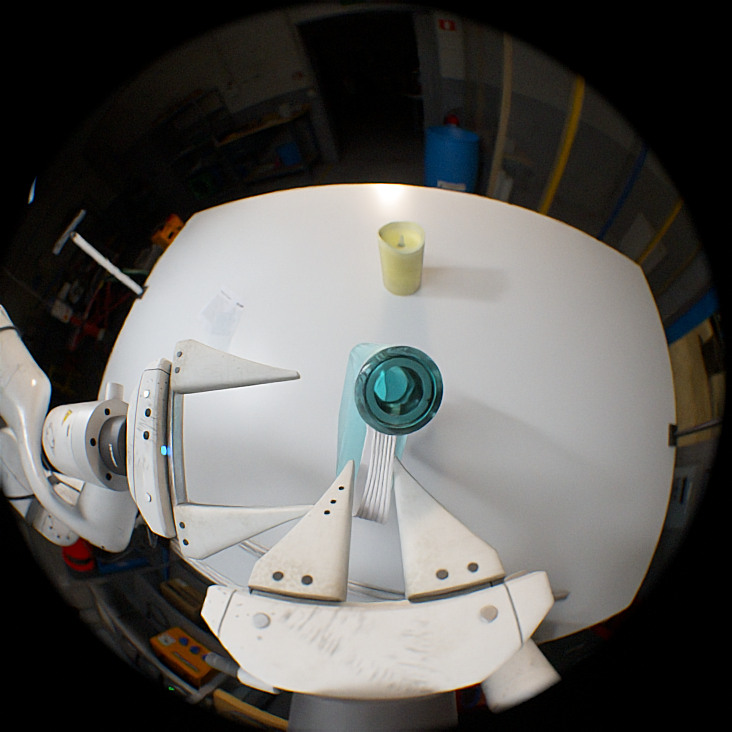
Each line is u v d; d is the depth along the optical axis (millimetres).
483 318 392
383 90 5382
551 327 361
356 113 3457
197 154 2081
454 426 344
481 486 305
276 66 920
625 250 1113
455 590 55
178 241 723
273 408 404
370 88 3372
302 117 1699
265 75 1026
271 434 389
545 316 370
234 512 109
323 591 59
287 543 81
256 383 142
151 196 2423
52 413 89
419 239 345
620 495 216
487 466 313
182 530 97
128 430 109
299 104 1507
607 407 285
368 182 2024
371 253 483
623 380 288
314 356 423
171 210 2810
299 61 890
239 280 532
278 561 71
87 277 1731
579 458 275
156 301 604
